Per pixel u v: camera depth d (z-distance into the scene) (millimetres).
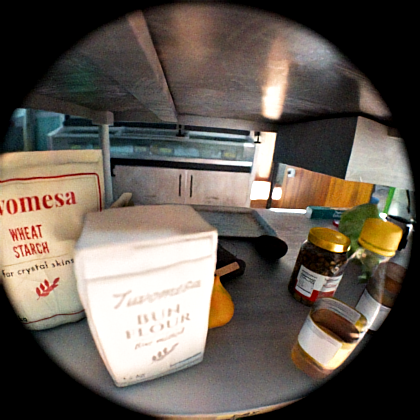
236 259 392
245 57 208
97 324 136
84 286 126
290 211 851
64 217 212
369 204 483
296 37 145
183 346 190
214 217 708
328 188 1469
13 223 172
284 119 621
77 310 245
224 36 165
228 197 1873
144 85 252
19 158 181
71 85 335
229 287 362
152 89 272
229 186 1834
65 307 233
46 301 218
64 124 1699
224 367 218
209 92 384
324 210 759
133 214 170
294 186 1979
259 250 460
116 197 1781
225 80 300
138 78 221
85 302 130
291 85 284
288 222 717
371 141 386
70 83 321
